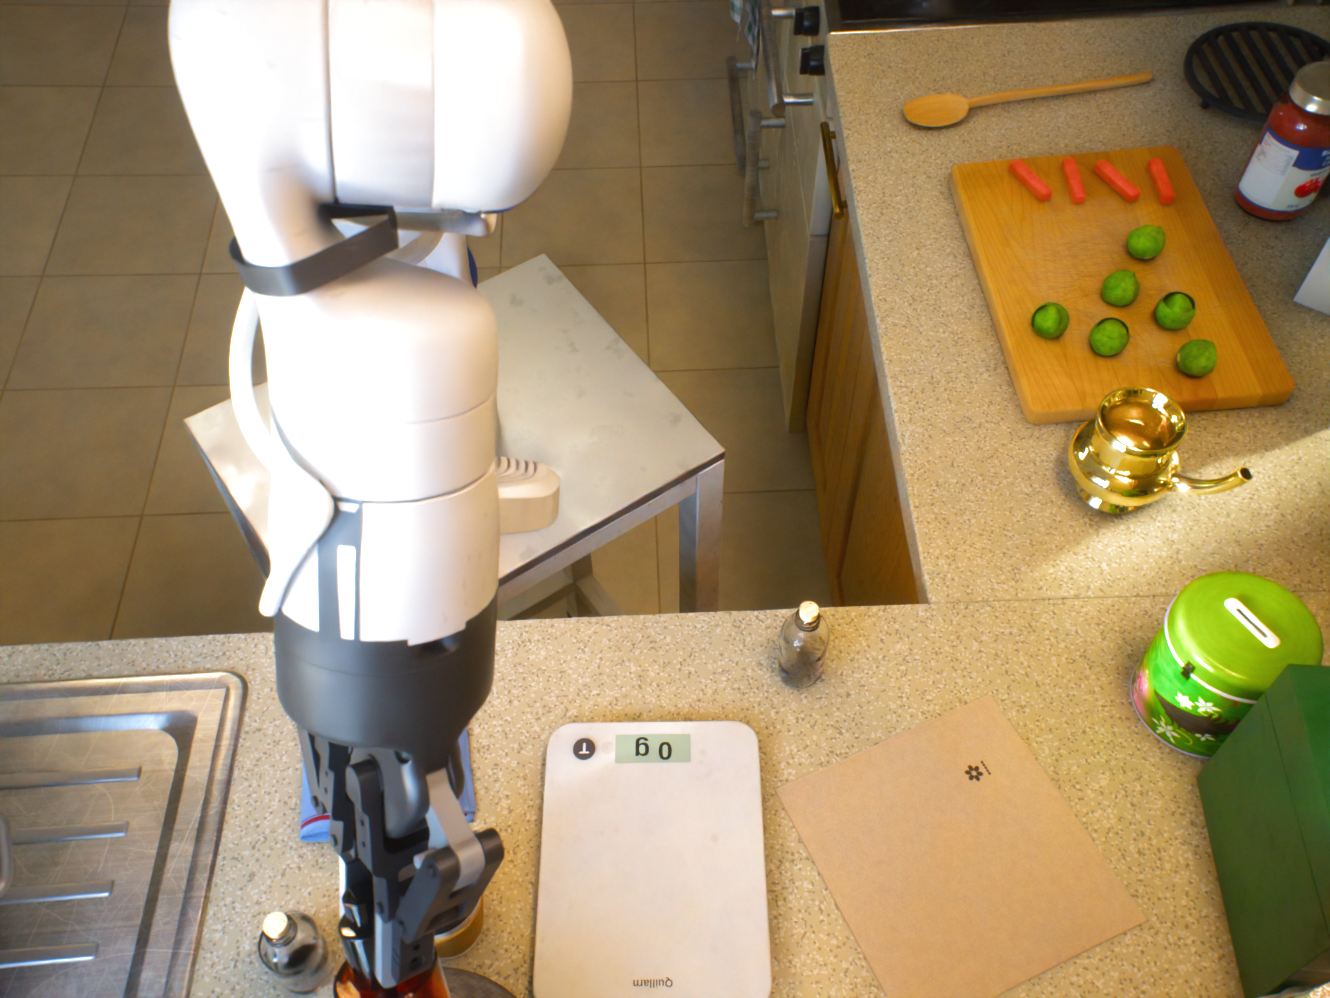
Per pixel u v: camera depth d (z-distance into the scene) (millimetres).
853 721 1057
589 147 2876
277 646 434
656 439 1306
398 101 338
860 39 1600
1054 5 1634
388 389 375
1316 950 832
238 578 2208
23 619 2163
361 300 371
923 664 1088
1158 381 1245
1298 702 861
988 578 1139
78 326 2549
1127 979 942
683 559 1468
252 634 1106
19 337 2530
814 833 999
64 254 2664
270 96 331
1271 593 985
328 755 471
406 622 410
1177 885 982
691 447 1300
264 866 988
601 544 1283
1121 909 968
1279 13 1617
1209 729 1005
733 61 2632
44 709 1064
